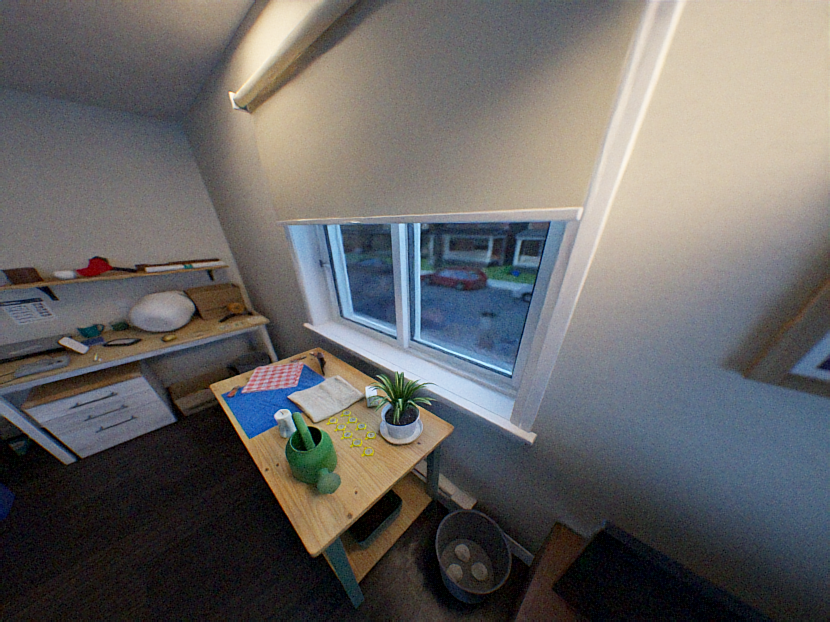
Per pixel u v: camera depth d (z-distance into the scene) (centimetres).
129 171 159.7
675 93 33.4
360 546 87.5
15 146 131.0
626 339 48.1
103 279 152.4
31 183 137.8
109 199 158.1
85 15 82.2
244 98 91.1
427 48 47.8
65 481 134.6
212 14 82.4
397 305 110.3
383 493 64.6
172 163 171.3
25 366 126.5
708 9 29.5
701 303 39.5
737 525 48.1
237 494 127.1
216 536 109.9
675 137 34.8
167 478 135.6
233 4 78.8
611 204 41.9
